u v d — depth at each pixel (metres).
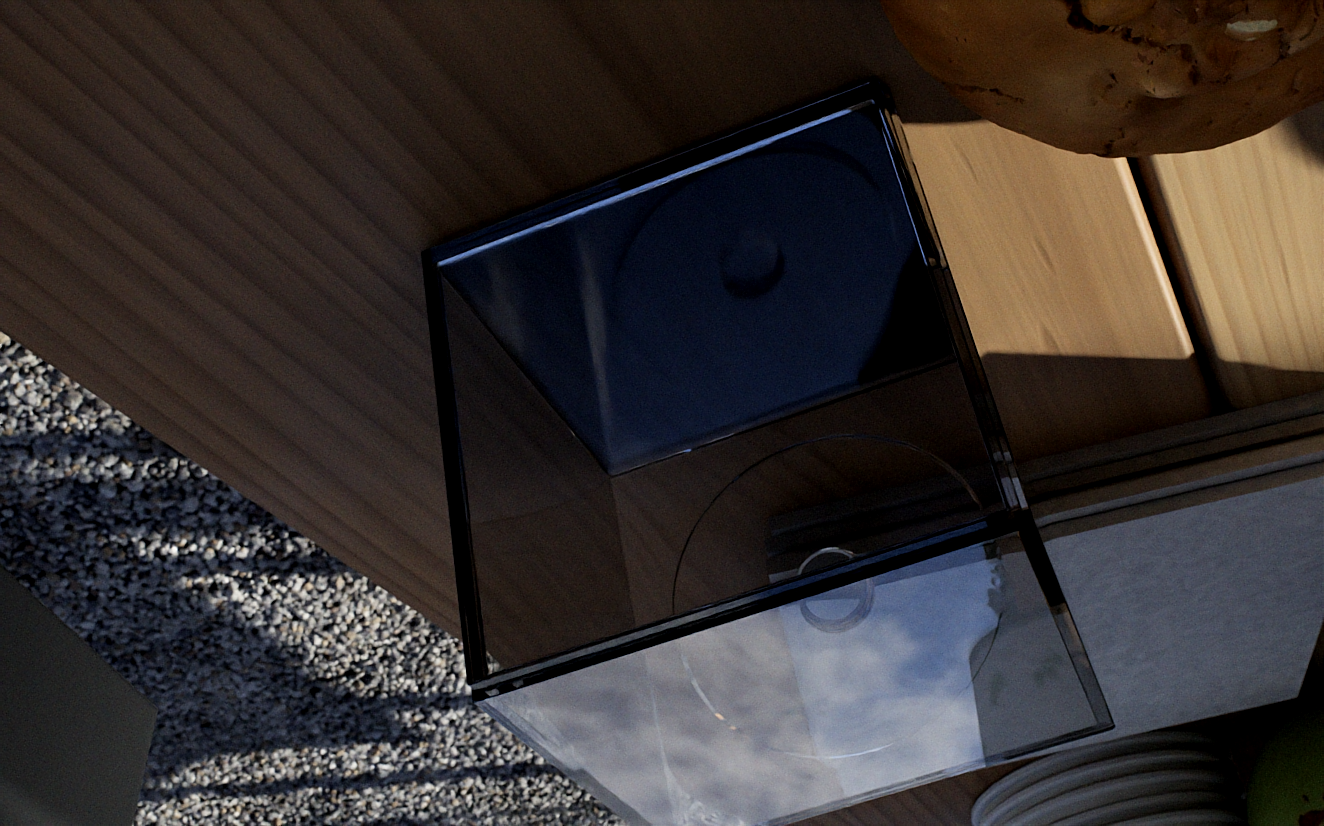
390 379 0.289
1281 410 0.344
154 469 1.790
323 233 0.256
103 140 0.233
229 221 0.251
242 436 0.296
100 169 0.238
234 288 0.263
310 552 1.979
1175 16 0.203
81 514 1.834
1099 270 0.297
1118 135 0.226
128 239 0.250
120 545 1.926
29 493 1.784
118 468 1.771
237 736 2.337
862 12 0.237
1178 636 0.391
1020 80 0.216
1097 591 0.364
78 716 0.076
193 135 0.235
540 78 0.237
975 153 0.266
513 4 0.226
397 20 0.225
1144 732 0.486
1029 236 0.286
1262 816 0.456
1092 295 0.303
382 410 0.296
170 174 0.241
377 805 2.613
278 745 2.387
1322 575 0.377
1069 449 0.347
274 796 2.568
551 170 0.253
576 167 0.254
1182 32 0.204
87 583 1.949
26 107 0.226
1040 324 0.308
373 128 0.240
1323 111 0.272
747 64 0.242
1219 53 0.209
